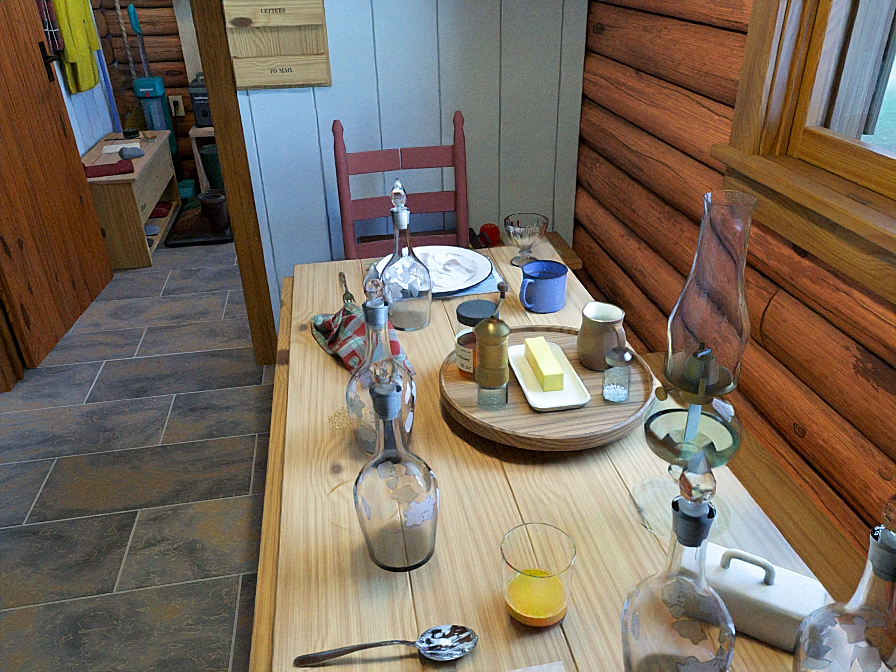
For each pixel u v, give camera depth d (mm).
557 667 750
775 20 1386
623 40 2134
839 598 1201
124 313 3207
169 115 4550
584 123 2511
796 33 1396
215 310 3212
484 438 1099
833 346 1359
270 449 1137
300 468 1049
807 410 1456
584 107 2531
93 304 3295
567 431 1043
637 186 2173
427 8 2293
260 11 2160
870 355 1284
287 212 2525
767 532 917
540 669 749
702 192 1760
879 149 1280
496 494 989
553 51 2417
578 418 1070
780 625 759
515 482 1009
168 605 1791
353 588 853
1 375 2634
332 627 806
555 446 1020
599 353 1159
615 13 2203
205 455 2305
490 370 1055
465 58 2381
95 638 1715
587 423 1059
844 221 1204
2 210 2634
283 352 1405
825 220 1298
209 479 2202
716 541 905
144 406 2559
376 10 2272
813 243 1336
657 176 1988
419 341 1369
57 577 1883
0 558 1948
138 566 1905
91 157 3783
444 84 2409
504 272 1640
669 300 1986
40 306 2853
